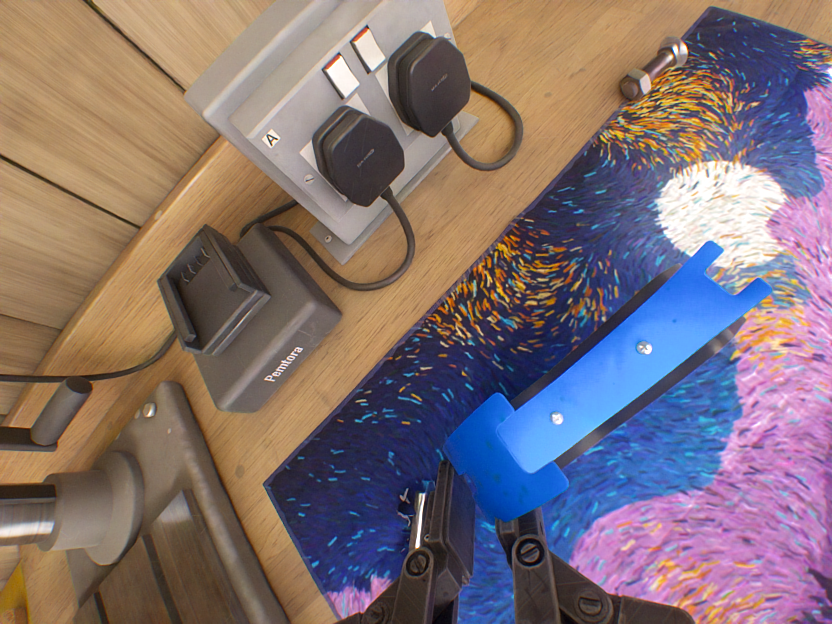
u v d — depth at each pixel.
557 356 0.221
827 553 0.132
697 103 0.241
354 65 0.177
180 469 0.276
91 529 0.249
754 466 0.161
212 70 0.194
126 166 0.282
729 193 0.211
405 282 0.286
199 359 0.277
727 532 0.156
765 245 0.193
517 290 0.247
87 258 0.302
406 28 0.182
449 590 0.111
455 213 0.291
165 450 0.291
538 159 0.279
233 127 0.190
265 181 0.357
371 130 0.184
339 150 0.179
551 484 0.094
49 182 0.252
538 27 0.333
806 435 0.153
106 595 0.250
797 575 0.135
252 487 0.274
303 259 0.341
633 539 0.172
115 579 0.252
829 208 0.183
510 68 0.327
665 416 0.186
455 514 0.127
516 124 0.291
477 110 0.323
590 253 0.234
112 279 0.309
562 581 0.091
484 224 0.277
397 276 0.282
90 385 0.212
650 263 0.218
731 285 0.194
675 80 0.254
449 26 0.198
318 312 0.260
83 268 0.304
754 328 0.182
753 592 0.141
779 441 0.160
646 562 0.165
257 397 0.273
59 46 0.203
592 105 0.277
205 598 0.216
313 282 0.300
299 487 0.257
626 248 0.227
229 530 0.249
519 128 0.287
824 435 0.149
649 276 0.216
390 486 0.229
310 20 0.181
